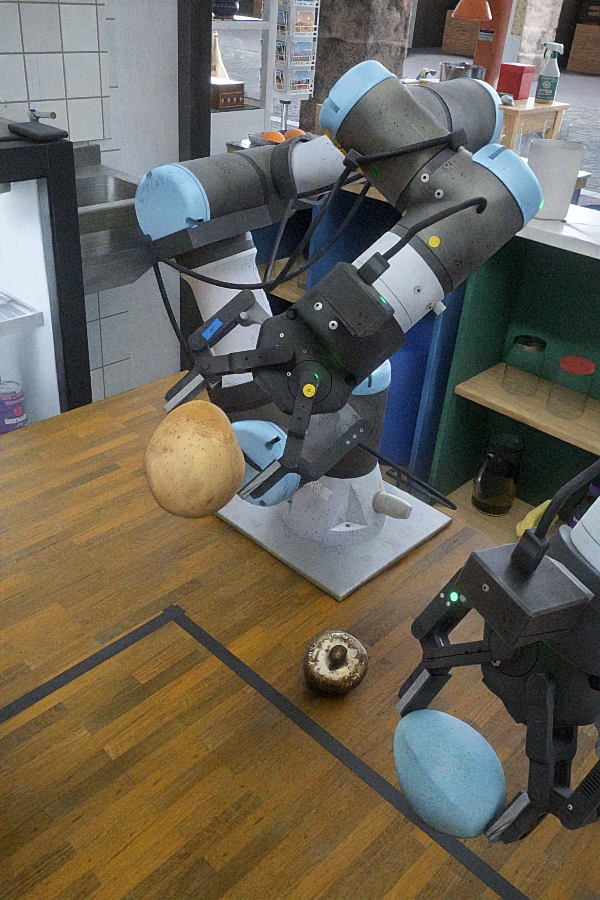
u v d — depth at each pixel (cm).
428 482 213.9
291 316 55.4
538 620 33.8
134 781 62.5
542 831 61.3
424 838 60.1
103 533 88.9
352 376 55.2
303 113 434.4
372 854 58.7
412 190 54.1
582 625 38.5
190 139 211.6
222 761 64.6
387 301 53.0
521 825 42.0
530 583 35.0
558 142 172.4
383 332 53.1
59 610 78.1
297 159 71.5
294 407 54.6
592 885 57.8
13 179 127.8
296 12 368.2
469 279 183.0
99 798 61.0
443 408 201.4
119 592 80.9
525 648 43.0
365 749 66.6
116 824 59.3
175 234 67.4
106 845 57.9
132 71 196.2
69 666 72.1
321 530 87.6
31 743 64.8
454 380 196.0
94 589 81.0
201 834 59.1
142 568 84.3
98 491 95.7
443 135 53.9
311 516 87.6
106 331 223.4
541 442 211.8
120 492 95.9
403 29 415.5
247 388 71.2
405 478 231.8
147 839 58.5
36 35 174.3
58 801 60.6
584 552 39.4
